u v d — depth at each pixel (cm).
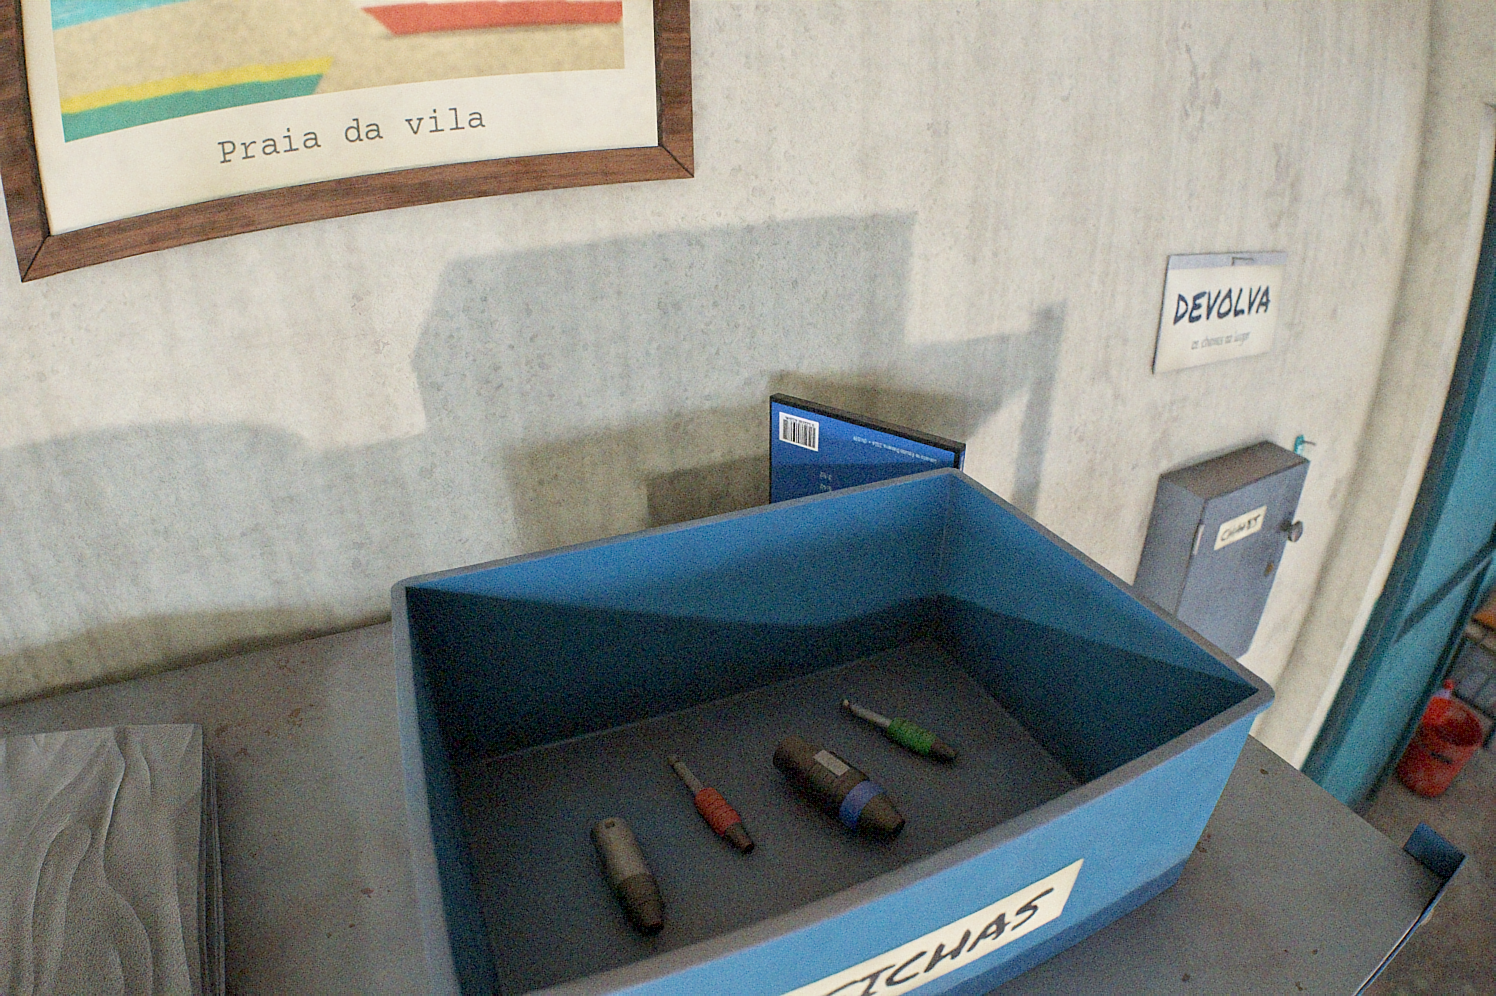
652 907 31.2
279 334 44.8
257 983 28.1
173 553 46.7
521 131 45.6
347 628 54.3
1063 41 59.6
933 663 47.8
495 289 49.6
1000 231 64.7
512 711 40.4
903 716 43.7
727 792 39.1
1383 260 98.2
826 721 43.6
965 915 24.1
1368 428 114.9
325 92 39.9
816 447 53.6
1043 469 79.0
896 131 56.9
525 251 49.5
